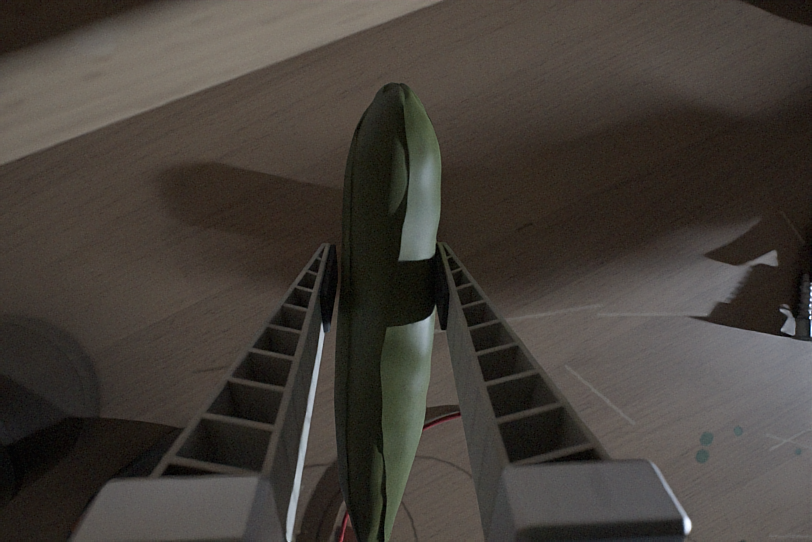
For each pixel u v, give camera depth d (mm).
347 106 223
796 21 243
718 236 249
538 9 229
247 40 59
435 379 239
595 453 75
